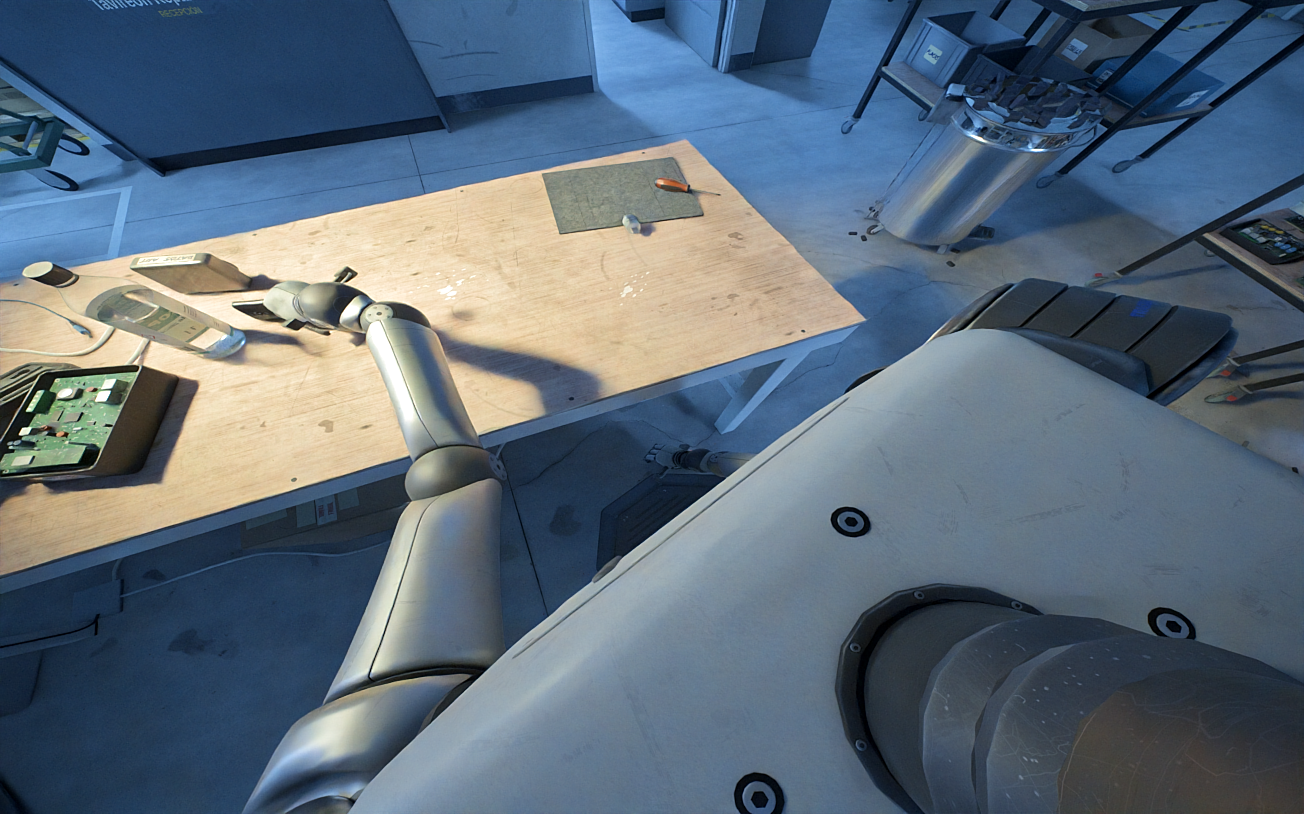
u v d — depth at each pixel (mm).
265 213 1928
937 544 102
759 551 102
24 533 497
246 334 631
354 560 1227
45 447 507
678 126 2232
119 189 2010
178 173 2067
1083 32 1697
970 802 56
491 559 290
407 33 1913
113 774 1005
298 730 165
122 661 1112
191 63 1684
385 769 97
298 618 1158
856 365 1531
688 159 824
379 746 153
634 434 1409
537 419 573
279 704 1067
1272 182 1997
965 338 137
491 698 97
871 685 83
